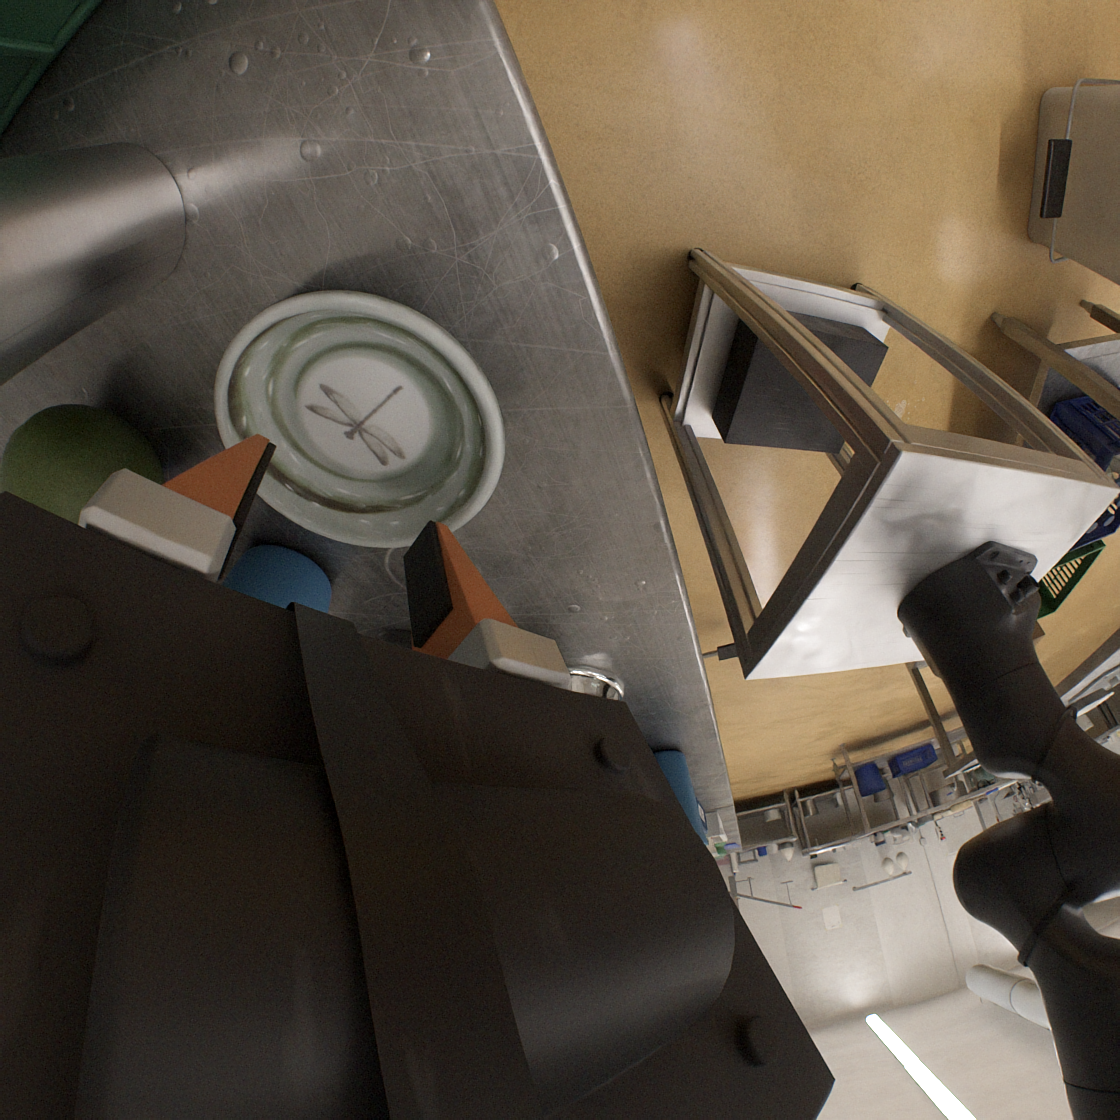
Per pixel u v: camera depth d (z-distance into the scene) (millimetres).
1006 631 367
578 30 509
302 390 130
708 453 1210
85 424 105
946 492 350
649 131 649
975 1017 2231
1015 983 1968
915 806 4631
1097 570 1921
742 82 572
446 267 116
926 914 3755
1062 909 208
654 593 234
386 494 163
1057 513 382
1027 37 396
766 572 1614
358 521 162
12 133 54
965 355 591
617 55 544
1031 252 736
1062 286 784
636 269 851
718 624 1854
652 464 176
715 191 731
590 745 62
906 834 2988
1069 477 346
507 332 132
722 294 669
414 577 103
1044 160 550
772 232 788
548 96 596
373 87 77
